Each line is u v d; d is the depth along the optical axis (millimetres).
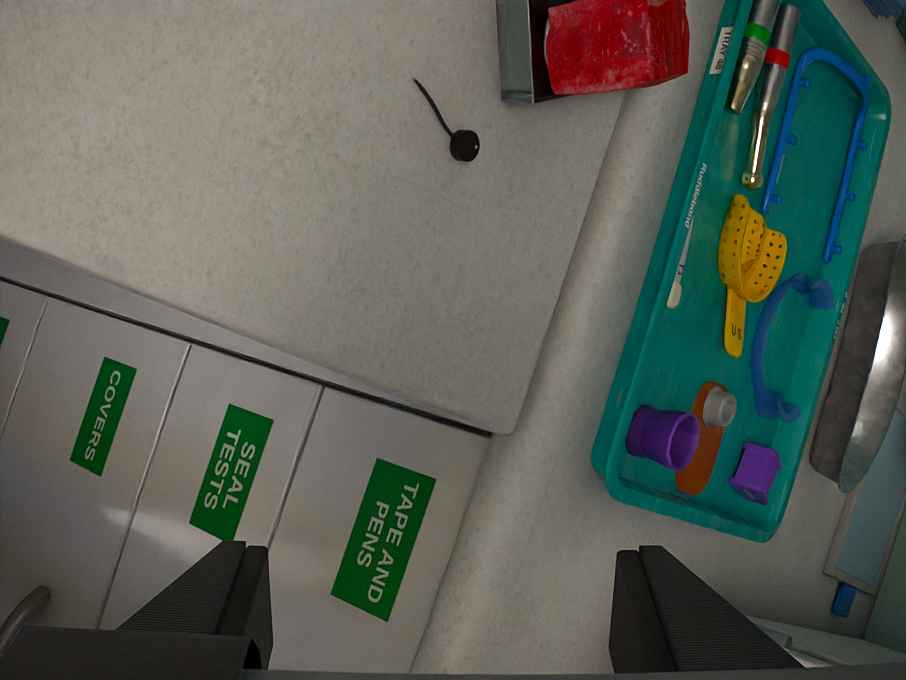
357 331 495
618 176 621
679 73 512
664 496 676
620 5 492
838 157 801
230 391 786
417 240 510
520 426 611
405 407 714
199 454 789
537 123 554
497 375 569
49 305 962
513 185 550
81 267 396
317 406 737
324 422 724
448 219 522
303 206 459
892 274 835
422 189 506
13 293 1007
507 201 549
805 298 800
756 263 735
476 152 518
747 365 753
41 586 859
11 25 351
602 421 640
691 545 753
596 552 668
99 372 887
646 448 649
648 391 667
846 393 850
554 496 625
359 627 664
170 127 406
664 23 497
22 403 948
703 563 772
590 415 635
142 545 801
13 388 964
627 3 490
